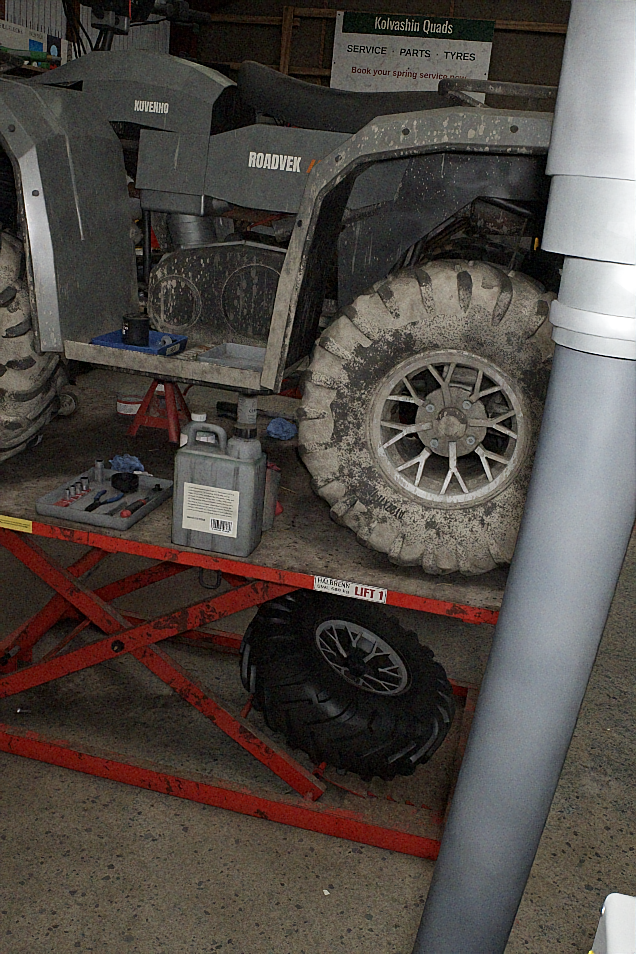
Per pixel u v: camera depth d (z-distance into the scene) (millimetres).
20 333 2025
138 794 2446
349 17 8363
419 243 2466
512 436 1828
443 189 2117
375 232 2185
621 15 421
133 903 2074
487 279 1756
